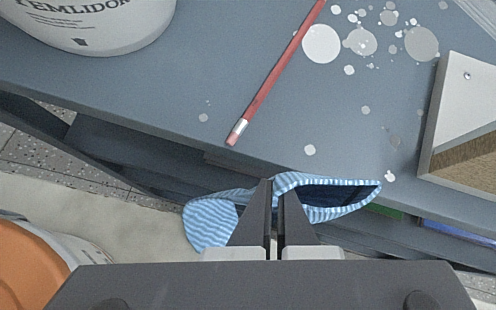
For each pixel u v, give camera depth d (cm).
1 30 24.9
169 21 27.0
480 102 30.0
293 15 30.2
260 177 52.0
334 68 29.8
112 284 6.0
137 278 6.2
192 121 26.2
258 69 28.3
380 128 29.5
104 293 5.9
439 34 33.0
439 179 28.0
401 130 29.8
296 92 28.6
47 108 104.7
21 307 18.0
